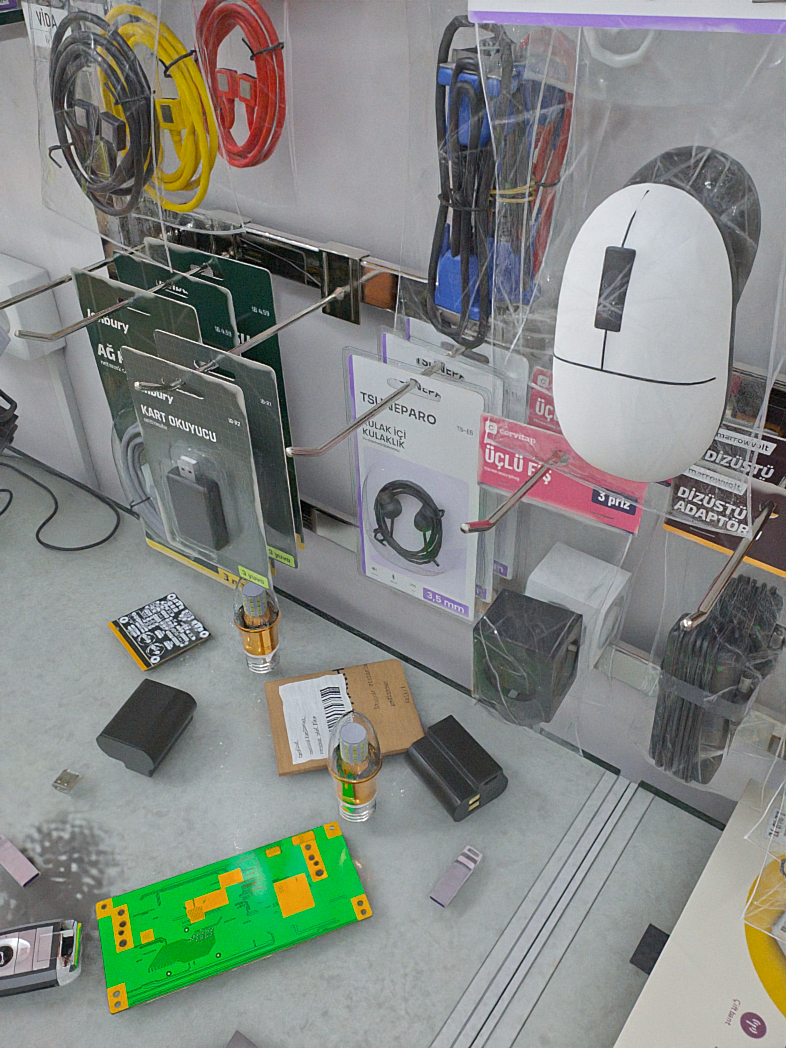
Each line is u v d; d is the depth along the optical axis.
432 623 0.739
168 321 0.560
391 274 0.544
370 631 0.800
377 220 0.557
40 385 0.932
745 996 0.452
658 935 0.511
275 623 0.664
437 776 0.600
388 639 0.790
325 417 0.685
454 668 0.753
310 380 0.673
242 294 0.607
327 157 0.555
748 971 0.461
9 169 0.765
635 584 0.585
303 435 0.712
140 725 0.624
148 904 0.553
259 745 0.664
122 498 0.953
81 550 0.840
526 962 0.537
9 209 0.797
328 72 0.522
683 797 0.665
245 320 0.621
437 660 0.762
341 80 0.520
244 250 0.611
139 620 0.749
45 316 0.825
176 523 0.578
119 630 0.740
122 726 0.624
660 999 0.451
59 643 0.746
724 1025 0.441
